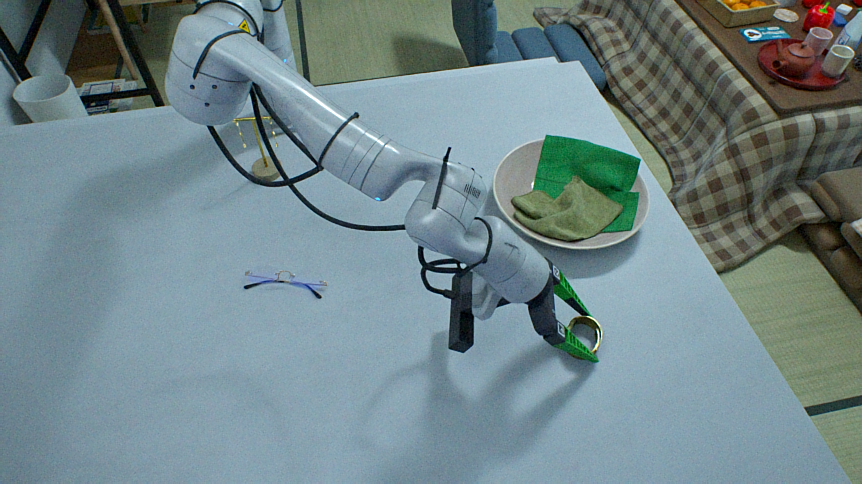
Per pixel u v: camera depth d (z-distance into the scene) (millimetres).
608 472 754
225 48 606
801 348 1717
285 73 628
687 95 2150
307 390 828
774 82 1862
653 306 916
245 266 968
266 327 894
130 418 802
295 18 2898
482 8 2056
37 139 1175
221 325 896
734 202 1922
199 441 782
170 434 788
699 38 2079
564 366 850
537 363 854
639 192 1027
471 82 1291
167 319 903
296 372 846
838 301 1821
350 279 951
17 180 1100
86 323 899
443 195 624
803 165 1907
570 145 1103
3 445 778
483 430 790
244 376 842
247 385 833
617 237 959
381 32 2814
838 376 1659
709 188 1934
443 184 629
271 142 1166
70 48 2713
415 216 626
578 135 1176
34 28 2290
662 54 2261
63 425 796
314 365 853
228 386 832
